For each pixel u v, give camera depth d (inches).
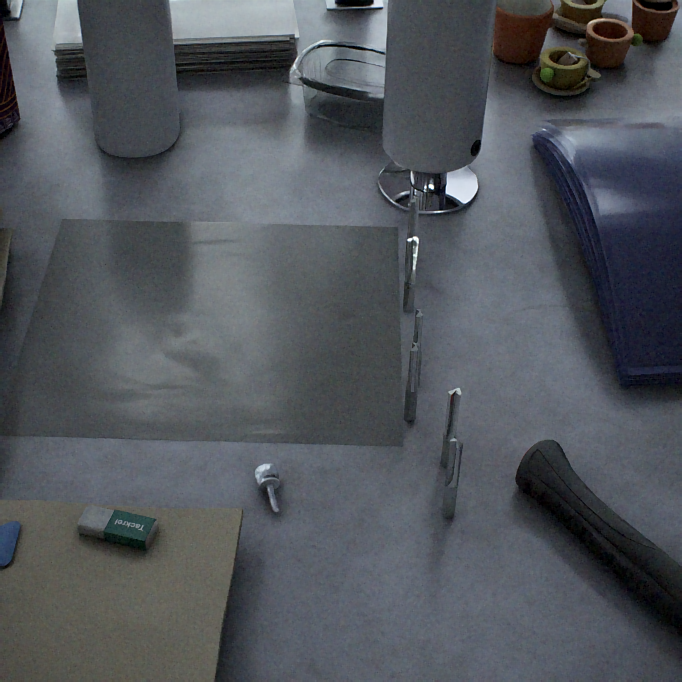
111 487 36.67
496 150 50.57
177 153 50.02
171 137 50.05
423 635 32.95
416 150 45.28
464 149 45.48
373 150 50.40
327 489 36.76
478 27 42.09
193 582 32.78
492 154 50.34
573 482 35.59
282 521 35.81
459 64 42.75
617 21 55.89
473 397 39.77
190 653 31.14
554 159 47.77
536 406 39.51
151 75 47.41
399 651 32.57
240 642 32.69
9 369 40.39
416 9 41.53
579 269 44.80
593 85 54.65
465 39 42.13
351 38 57.46
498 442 38.30
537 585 34.24
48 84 53.96
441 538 35.44
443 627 33.15
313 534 35.47
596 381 40.42
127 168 49.17
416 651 32.57
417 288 43.84
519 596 33.95
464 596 33.93
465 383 40.25
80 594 32.46
